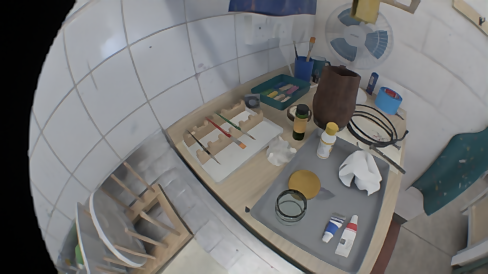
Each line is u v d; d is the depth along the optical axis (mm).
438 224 1021
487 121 272
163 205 271
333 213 290
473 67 233
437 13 226
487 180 1337
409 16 336
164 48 241
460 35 204
